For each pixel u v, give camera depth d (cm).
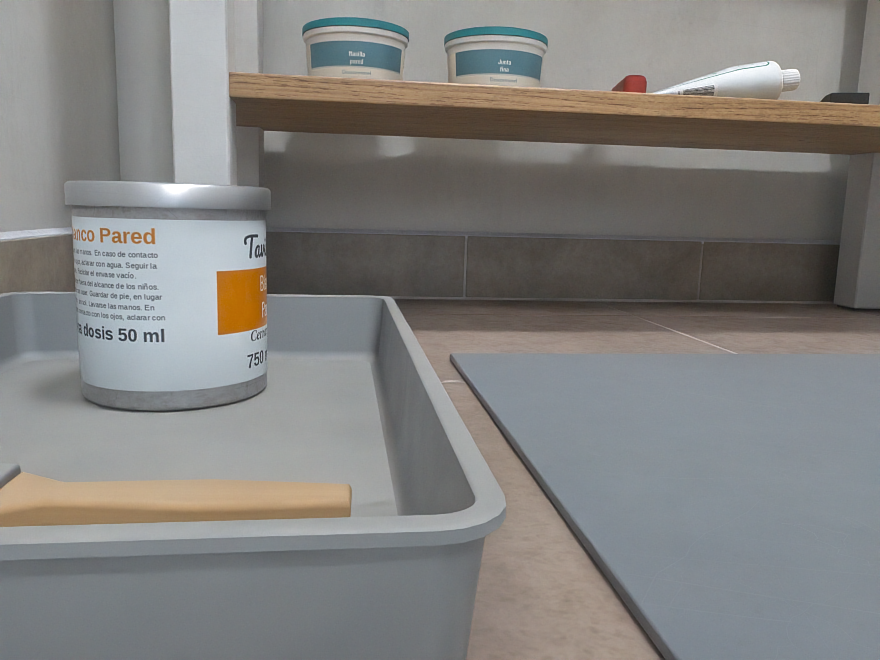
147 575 14.9
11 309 50.1
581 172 96.7
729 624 20.0
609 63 94.8
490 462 34.0
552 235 97.1
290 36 89.3
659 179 98.2
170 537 14.4
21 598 14.7
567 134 81.0
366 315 54.4
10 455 32.0
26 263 60.5
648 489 29.8
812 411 42.6
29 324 51.3
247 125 80.9
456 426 22.1
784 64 97.8
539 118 68.0
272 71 89.7
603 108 64.0
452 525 15.2
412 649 16.2
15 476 26.4
